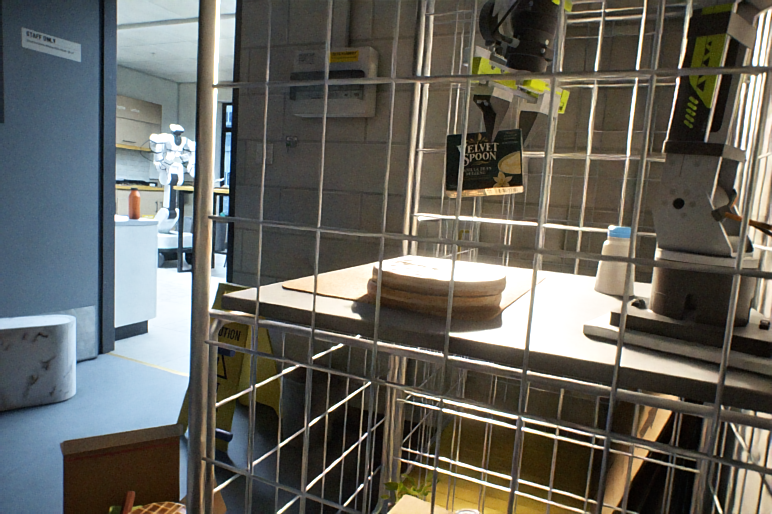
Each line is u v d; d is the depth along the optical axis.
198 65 0.568
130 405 2.220
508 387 1.862
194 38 5.596
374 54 1.930
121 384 2.440
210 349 0.630
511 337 0.505
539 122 0.739
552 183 1.744
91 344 2.729
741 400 0.400
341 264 2.110
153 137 5.666
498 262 1.842
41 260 2.464
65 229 2.544
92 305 2.710
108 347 2.866
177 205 8.340
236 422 2.132
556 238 1.753
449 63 1.859
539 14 0.676
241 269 2.327
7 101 2.265
